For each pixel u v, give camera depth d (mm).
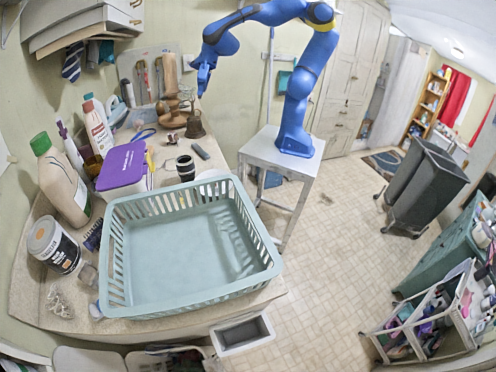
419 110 2546
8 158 169
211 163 608
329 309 998
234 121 1507
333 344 805
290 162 839
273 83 1392
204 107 1319
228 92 1311
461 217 927
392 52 2338
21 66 149
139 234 376
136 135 700
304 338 853
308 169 810
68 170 309
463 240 546
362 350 740
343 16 1082
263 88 1394
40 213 281
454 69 1580
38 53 189
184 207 458
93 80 684
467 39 620
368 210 1717
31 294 147
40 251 177
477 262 416
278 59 1242
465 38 636
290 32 1119
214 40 533
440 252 782
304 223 1557
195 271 333
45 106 322
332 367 681
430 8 626
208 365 386
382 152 2737
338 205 1746
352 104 1850
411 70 1898
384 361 619
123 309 178
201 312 275
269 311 992
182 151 650
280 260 273
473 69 1167
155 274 313
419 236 1373
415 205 1188
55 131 399
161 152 637
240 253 376
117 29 625
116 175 348
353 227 1545
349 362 690
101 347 305
